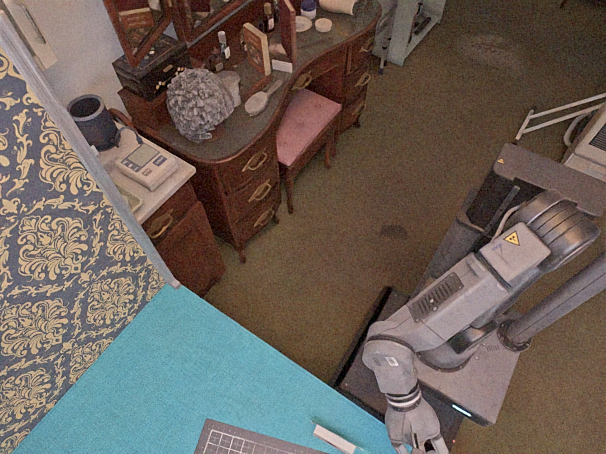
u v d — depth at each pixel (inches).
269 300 75.20
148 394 37.50
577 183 31.49
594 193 30.99
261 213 70.85
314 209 85.74
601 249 80.58
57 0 43.12
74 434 35.74
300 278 77.50
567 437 63.13
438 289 25.70
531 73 108.62
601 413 64.90
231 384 37.96
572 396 66.28
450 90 105.05
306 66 64.11
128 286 37.92
